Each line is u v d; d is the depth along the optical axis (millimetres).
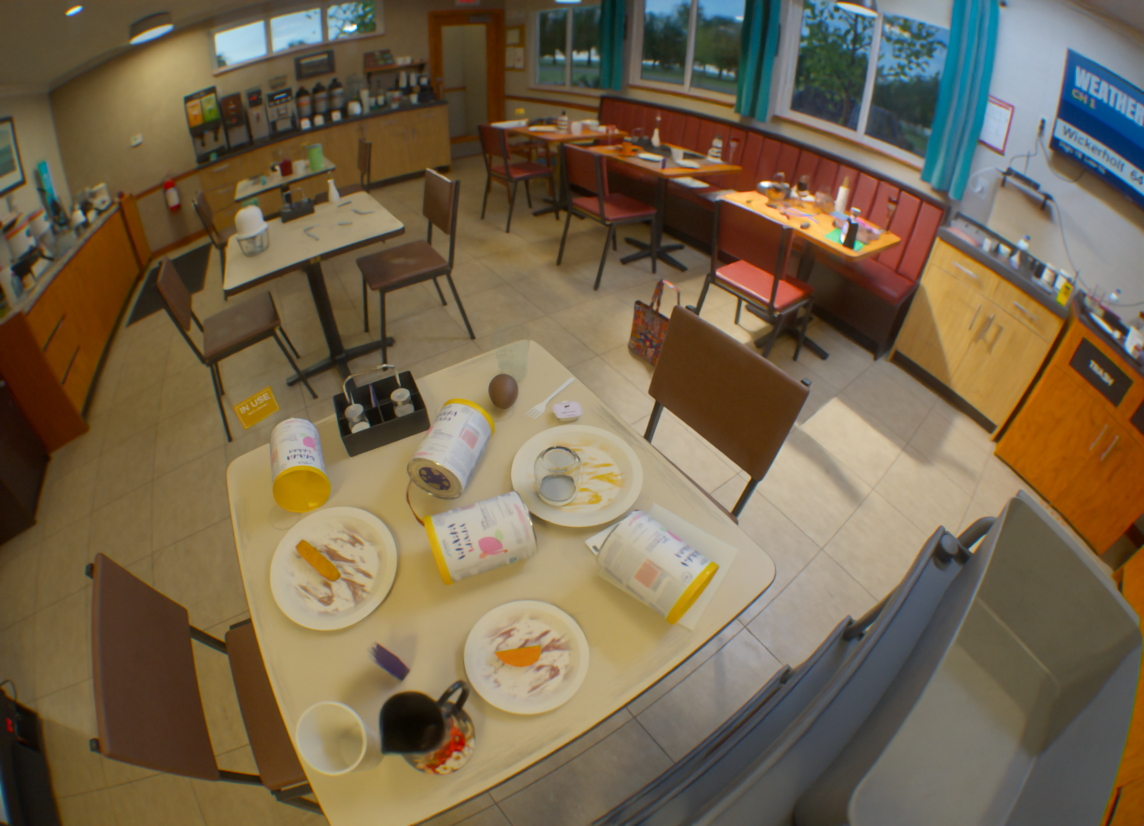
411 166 4656
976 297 1759
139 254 3249
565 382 978
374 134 4161
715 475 1767
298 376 2094
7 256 1466
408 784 421
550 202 3972
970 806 258
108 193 2895
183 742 431
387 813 386
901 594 495
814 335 2554
